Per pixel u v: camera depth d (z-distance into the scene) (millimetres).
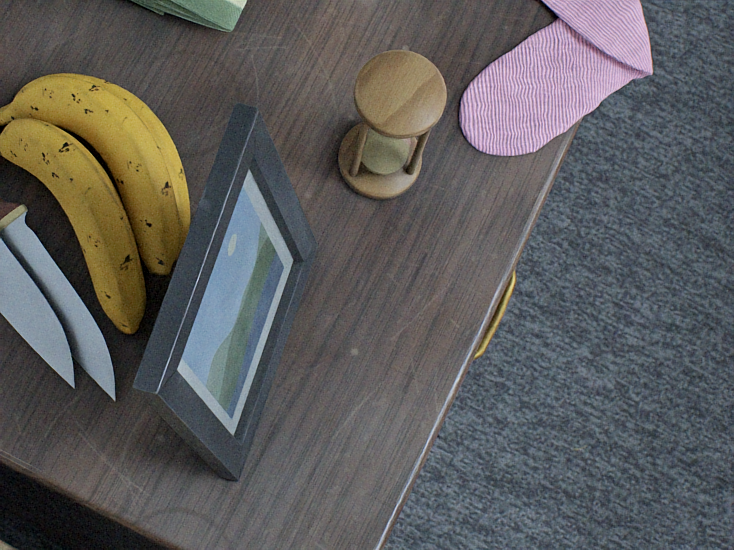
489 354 1883
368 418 993
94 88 1001
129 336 1010
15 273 1010
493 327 1137
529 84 1067
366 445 987
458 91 1068
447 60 1076
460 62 1076
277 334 988
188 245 816
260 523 970
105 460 983
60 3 1089
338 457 984
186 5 1056
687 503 1822
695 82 2005
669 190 1955
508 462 1839
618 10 1080
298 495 976
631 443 1847
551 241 1932
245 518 971
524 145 1052
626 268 1920
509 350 1885
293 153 1053
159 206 977
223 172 829
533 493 1827
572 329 1894
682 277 1917
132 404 995
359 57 1076
